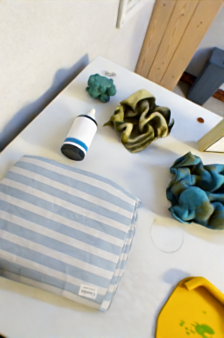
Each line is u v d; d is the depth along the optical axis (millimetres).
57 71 525
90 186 370
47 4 378
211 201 410
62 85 587
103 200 364
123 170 440
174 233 397
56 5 401
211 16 945
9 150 413
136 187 427
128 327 316
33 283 293
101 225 343
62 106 489
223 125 421
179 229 403
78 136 391
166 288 350
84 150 396
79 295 297
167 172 458
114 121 459
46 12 386
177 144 501
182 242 392
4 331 287
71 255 310
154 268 361
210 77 2082
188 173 425
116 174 433
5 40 335
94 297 293
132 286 342
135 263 360
